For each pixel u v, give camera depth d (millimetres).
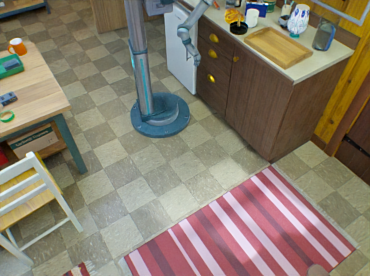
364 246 2008
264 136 2217
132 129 2675
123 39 3589
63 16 3935
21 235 2057
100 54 3397
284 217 2134
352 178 2347
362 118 2086
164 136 2592
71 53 3410
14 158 2224
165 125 2641
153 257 1957
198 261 1940
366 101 2001
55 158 2472
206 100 2751
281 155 2425
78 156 2218
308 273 1324
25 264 1934
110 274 1895
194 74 2720
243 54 2017
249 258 1952
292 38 1989
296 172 2383
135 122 2665
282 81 1813
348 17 1849
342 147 2346
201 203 2211
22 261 1841
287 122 2055
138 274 1890
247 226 2091
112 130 2667
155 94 2760
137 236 2052
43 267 1922
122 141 2587
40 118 1765
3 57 2130
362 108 2053
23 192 1758
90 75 3158
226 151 2517
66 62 3303
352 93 2065
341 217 2140
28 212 1677
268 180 2329
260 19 2148
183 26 1922
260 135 2255
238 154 2497
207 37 2296
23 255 1813
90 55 3385
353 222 2116
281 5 2228
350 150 2293
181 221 2115
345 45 1935
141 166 2421
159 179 2343
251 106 2194
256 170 2395
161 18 3898
